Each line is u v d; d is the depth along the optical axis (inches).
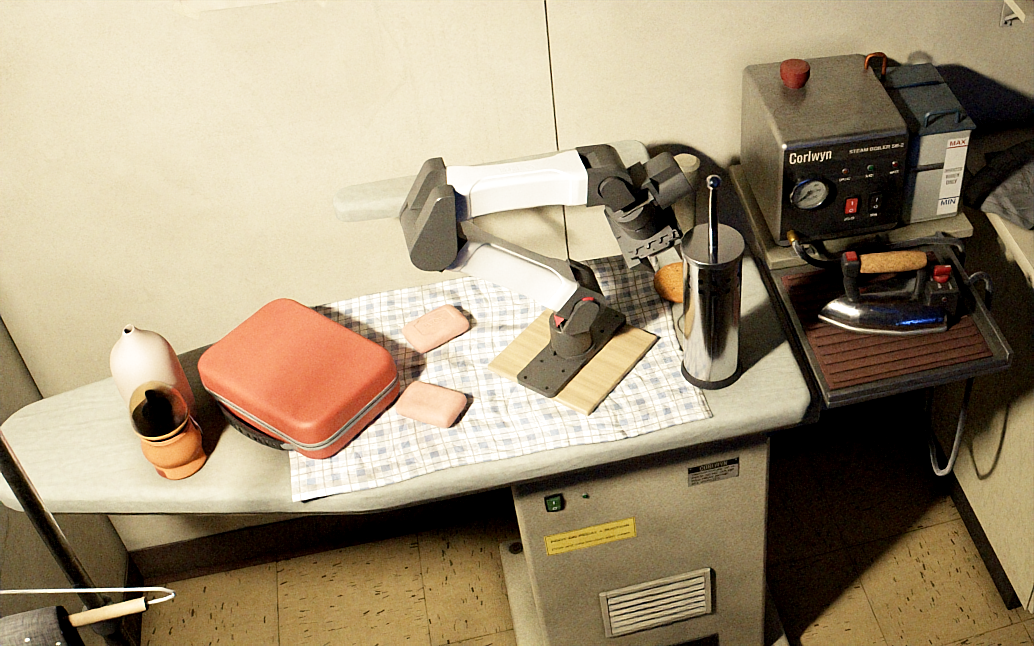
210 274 77.56
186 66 67.94
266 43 69.28
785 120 78.43
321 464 63.07
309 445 61.92
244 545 94.40
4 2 60.79
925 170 83.71
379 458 64.07
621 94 82.34
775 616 96.99
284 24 69.04
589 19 77.62
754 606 89.05
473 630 94.40
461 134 79.10
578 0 76.41
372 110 75.19
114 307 75.87
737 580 85.92
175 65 67.60
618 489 74.26
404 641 92.54
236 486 61.07
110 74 66.13
